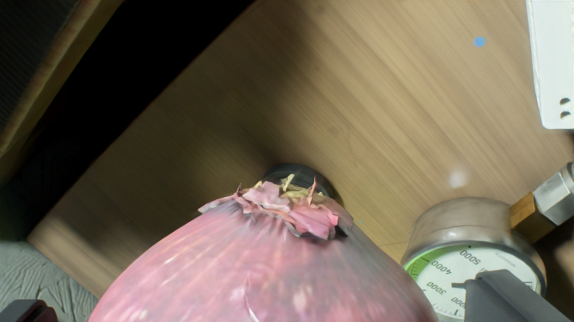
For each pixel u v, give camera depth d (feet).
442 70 0.632
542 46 0.483
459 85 0.638
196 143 0.846
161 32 1.774
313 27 0.651
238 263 0.252
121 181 0.973
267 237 0.264
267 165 0.829
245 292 0.238
